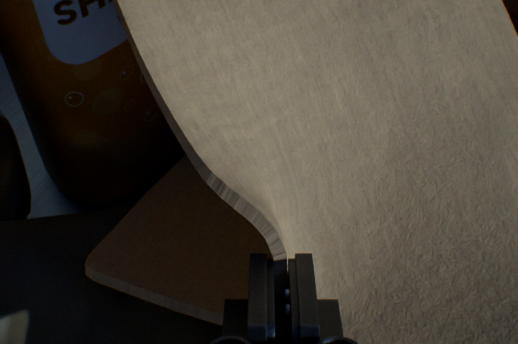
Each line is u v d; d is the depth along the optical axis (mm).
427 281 257
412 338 250
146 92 336
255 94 259
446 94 272
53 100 316
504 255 258
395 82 271
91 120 327
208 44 255
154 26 248
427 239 262
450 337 249
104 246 296
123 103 330
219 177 239
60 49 295
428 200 265
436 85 272
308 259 234
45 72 303
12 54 304
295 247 258
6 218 320
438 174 267
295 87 264
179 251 297
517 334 246
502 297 252
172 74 247
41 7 279
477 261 258
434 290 256
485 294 253
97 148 340
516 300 251
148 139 355
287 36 264
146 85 333
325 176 265
